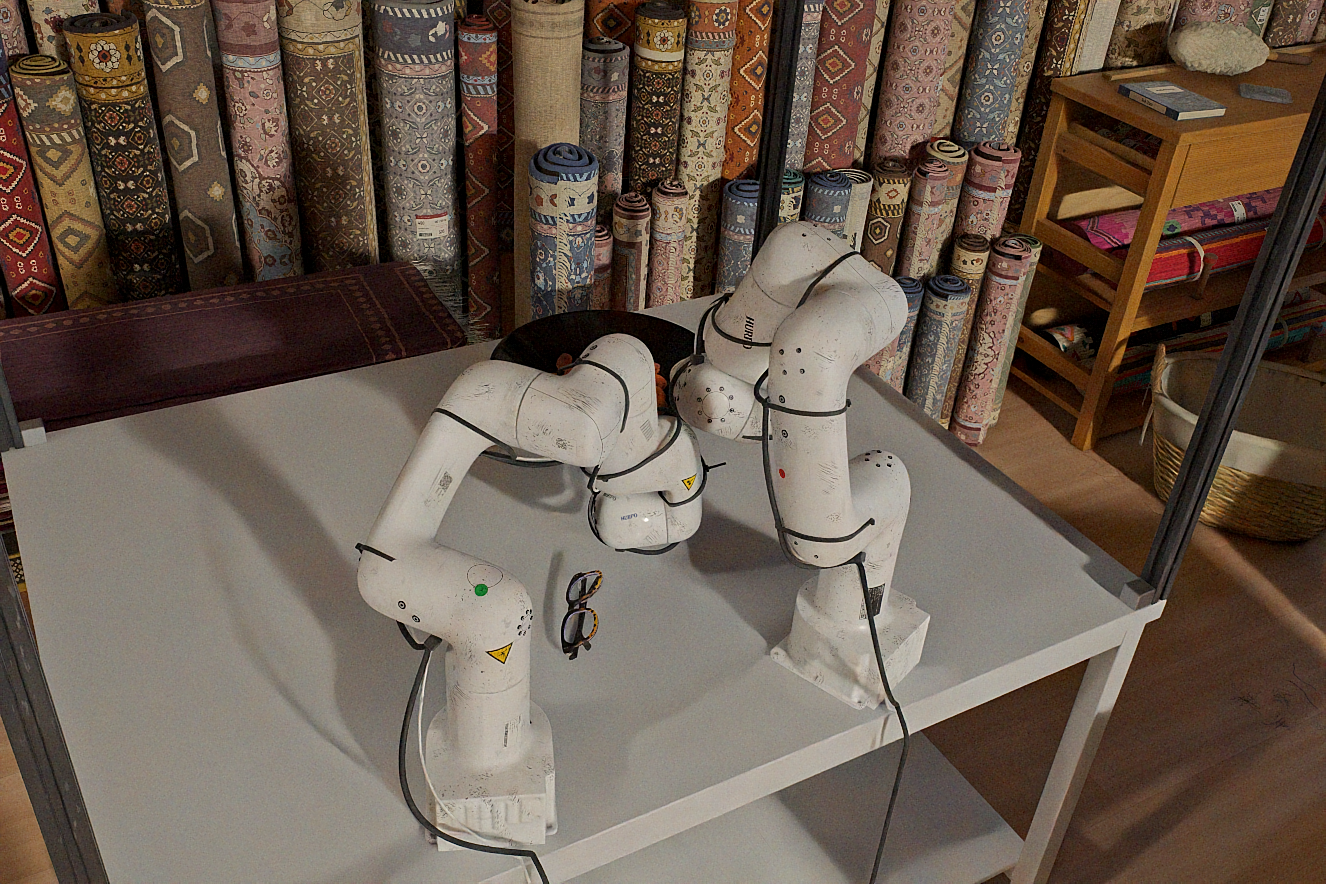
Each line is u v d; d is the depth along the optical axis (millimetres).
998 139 3138
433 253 2686
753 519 1645
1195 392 3169
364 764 1257
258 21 2254
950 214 3011
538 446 1164
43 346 2056
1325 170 1231
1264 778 2360
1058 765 1747
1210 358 3130
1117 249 3248
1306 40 3579
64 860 884
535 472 1705
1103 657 1617
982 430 3253
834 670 1365
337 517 1594
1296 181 1243
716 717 1341
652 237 2697
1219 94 3043
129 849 1156
